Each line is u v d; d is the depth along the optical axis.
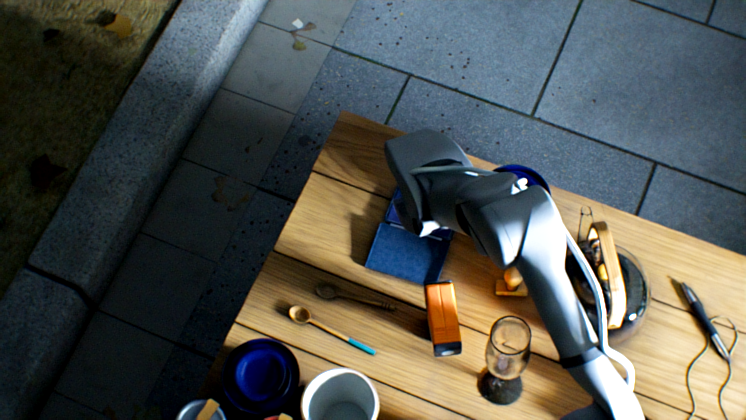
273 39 2.847
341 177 1.841
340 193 1.830
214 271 2.602
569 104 2.737
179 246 2.629
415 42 2.827
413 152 1.392
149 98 2.659
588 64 2.780
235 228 2.641
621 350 1.703
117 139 2.618
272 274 1.778
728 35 2.798
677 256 1.760
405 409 1.681
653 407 1.665
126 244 2.604
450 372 1.701
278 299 1.761
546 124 2.718
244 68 2.816
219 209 2.662
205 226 2.646
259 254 2.614
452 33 2.833
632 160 2.669
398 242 1.782
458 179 1.298
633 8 2.841
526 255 1.146
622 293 1.565
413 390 1.693
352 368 1.711
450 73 2.786
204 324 2.550
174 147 2.668
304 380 1.706
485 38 2.822
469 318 1.735
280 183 2.685
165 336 2.541
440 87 2.771
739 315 1.716
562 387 1.684
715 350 1.695
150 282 2.595
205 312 2.562
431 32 2.836
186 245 2.629
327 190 1.833
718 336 1.692
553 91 2.753
